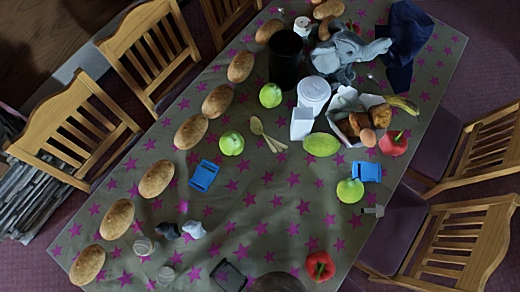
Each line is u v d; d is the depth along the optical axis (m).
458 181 1.104
